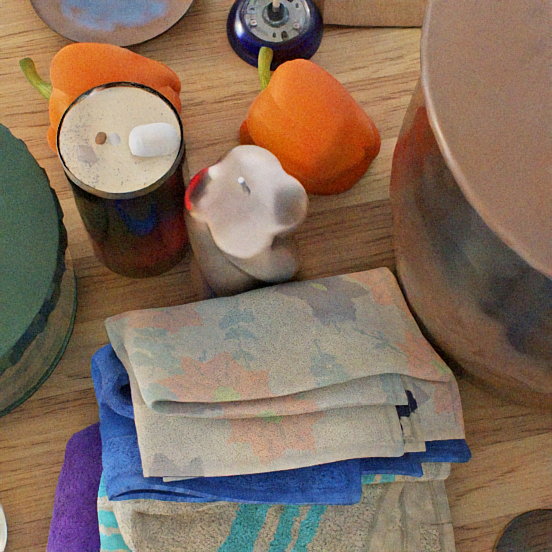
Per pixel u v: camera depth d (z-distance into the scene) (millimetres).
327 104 652
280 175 572
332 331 611
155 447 555
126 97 572
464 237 485
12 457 646
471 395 668
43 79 737
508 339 524
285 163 664
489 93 446
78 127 562
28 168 590
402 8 758
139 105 570
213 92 737
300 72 661
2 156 592
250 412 569
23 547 628
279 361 593
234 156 576
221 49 749
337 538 590
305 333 606
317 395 585
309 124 652
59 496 607
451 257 511
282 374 587
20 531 631
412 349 630
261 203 562
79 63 658
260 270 580
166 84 670
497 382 604
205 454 559
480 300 513
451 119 447
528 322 495
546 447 658
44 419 655
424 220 525
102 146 561
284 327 606
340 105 654
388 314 647
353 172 673
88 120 566
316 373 589
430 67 457
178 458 555
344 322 618
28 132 722
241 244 560
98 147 561
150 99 572
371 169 720
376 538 596
